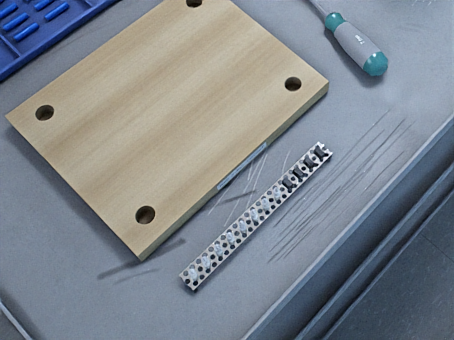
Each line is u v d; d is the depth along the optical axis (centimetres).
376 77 77.5
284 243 66.7
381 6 83.0
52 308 62.1
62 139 68.7
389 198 101.3
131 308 62.5
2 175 68.5
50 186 68.2
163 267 64.7
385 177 71.1
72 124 69.6
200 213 67.7
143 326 61.8
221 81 73.4
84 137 68.9
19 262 64.1
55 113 70.1
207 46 75.7
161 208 65.5
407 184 102.7
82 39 77.7
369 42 76.4
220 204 68.4
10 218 66.2
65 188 68.2
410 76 77.9
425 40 80.7
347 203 69.3
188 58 74.7
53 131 69.1
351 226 66.9
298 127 73.5
